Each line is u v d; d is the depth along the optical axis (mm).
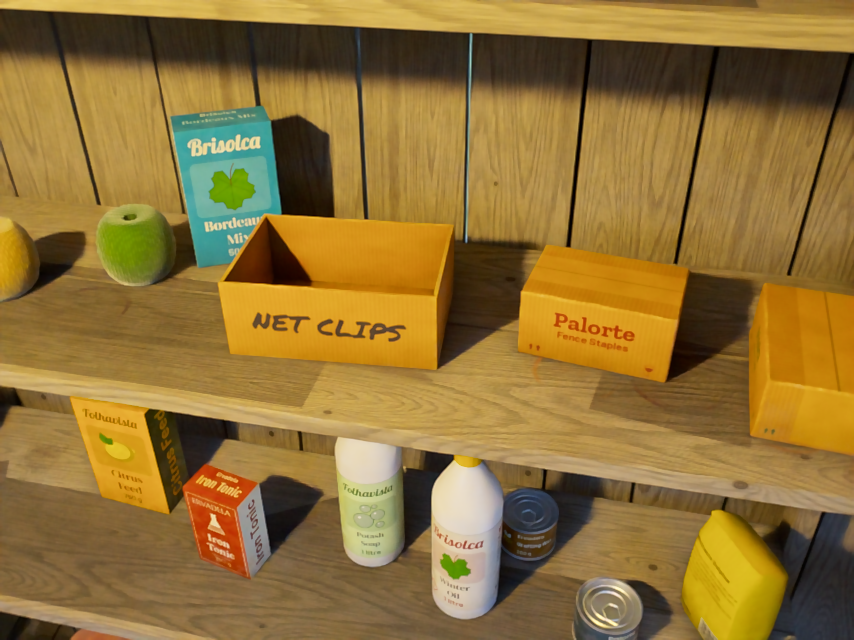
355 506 984
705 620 935
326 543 1078
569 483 1184
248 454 1219
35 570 1046
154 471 1079
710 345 790
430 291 869
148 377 758
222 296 748
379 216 1012
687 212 919
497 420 703
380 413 712
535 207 954
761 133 851
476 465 871
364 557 1033
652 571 1036
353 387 743
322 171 993
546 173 928
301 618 983
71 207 1053
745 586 859
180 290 886
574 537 1083
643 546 1069
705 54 821
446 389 739
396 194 989
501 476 1204
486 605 975
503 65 872
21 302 867
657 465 656
